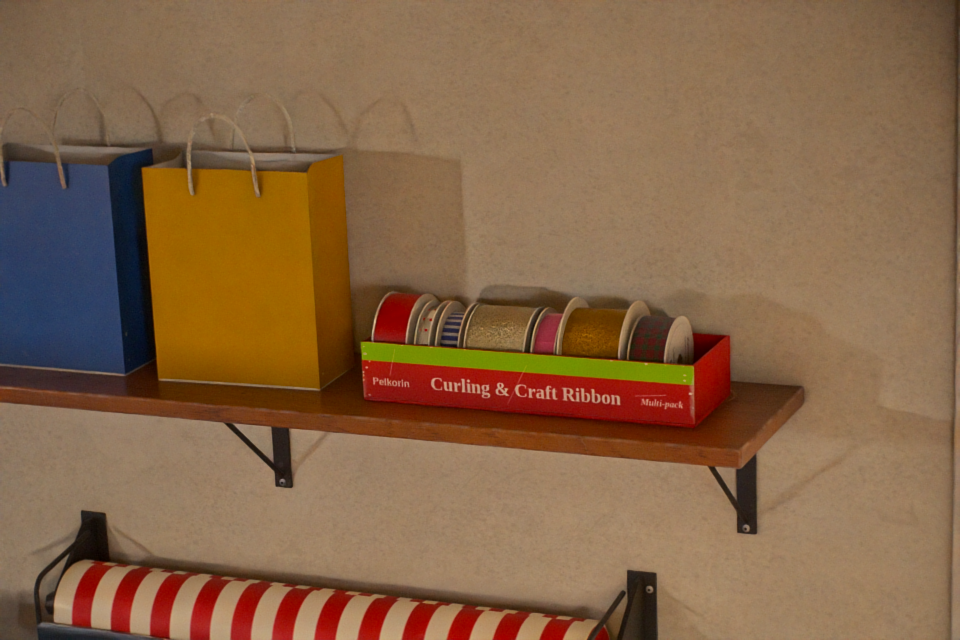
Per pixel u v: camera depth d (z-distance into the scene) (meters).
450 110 2.522
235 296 2.519
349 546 2.721
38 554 2.898
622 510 2.574
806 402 2.457
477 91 2.504
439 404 2.441
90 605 2.725
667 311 2.489
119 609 2.710
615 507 2.576
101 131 2.697
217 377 2.555
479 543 2.654
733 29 2.377
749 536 2.524
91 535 2.842
